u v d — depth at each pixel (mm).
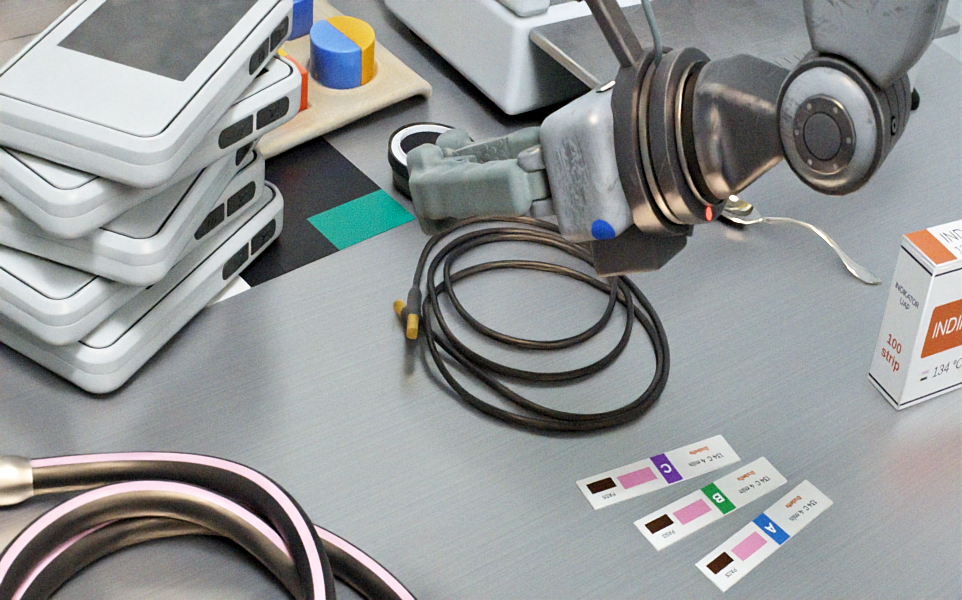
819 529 731
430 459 733
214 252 801
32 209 684
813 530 730
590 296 866
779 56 996
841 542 726
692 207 592
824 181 550
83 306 706
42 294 703
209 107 714
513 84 989
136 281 706
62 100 684
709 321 864
